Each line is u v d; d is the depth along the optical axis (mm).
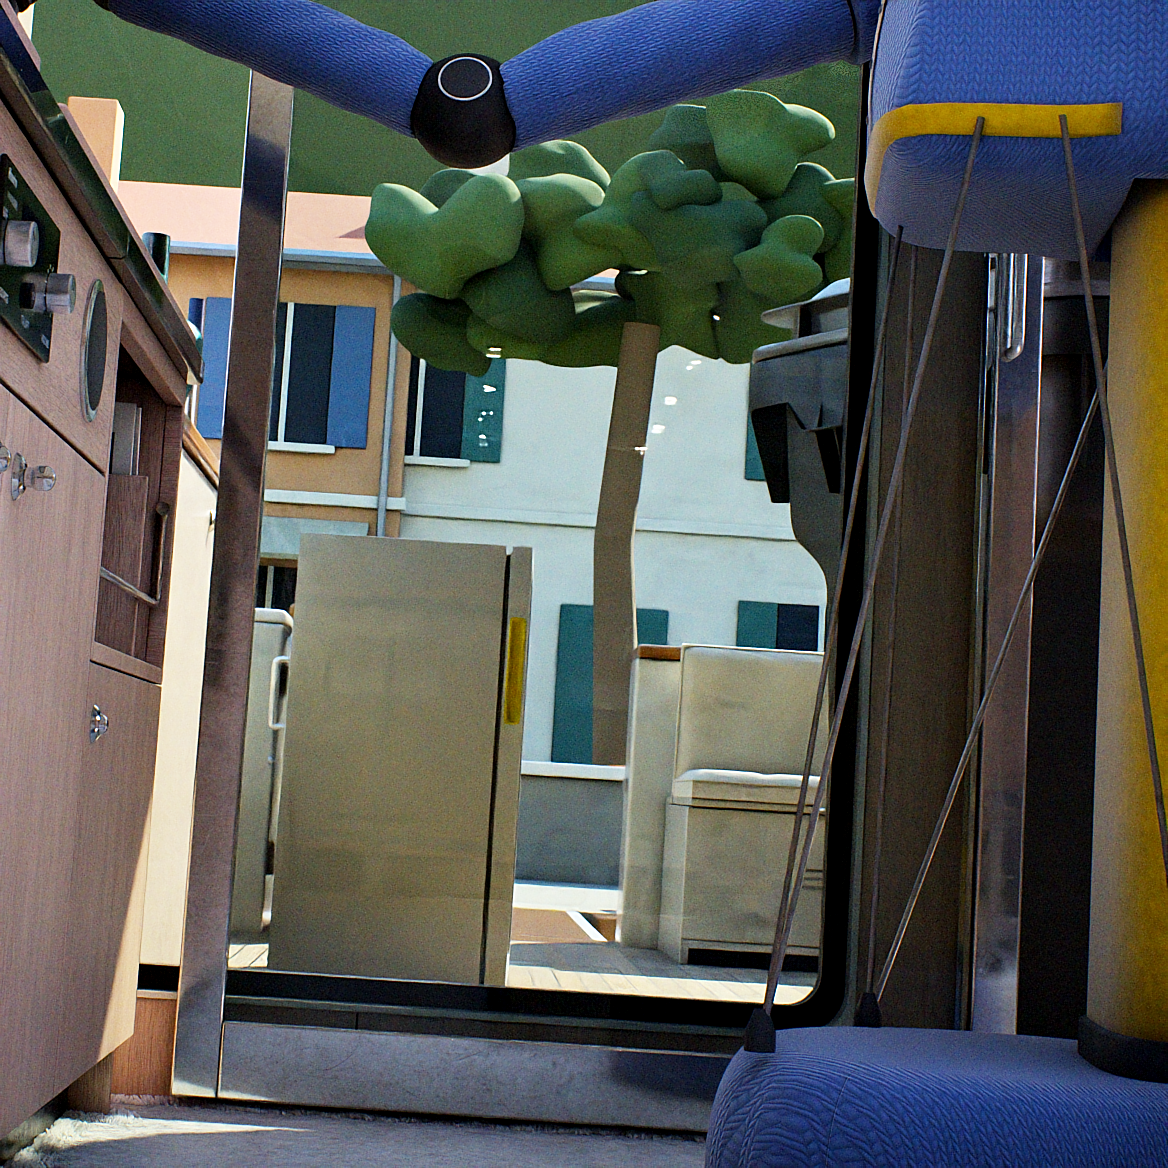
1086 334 3156
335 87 2617
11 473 1826
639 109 2612
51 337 1960
